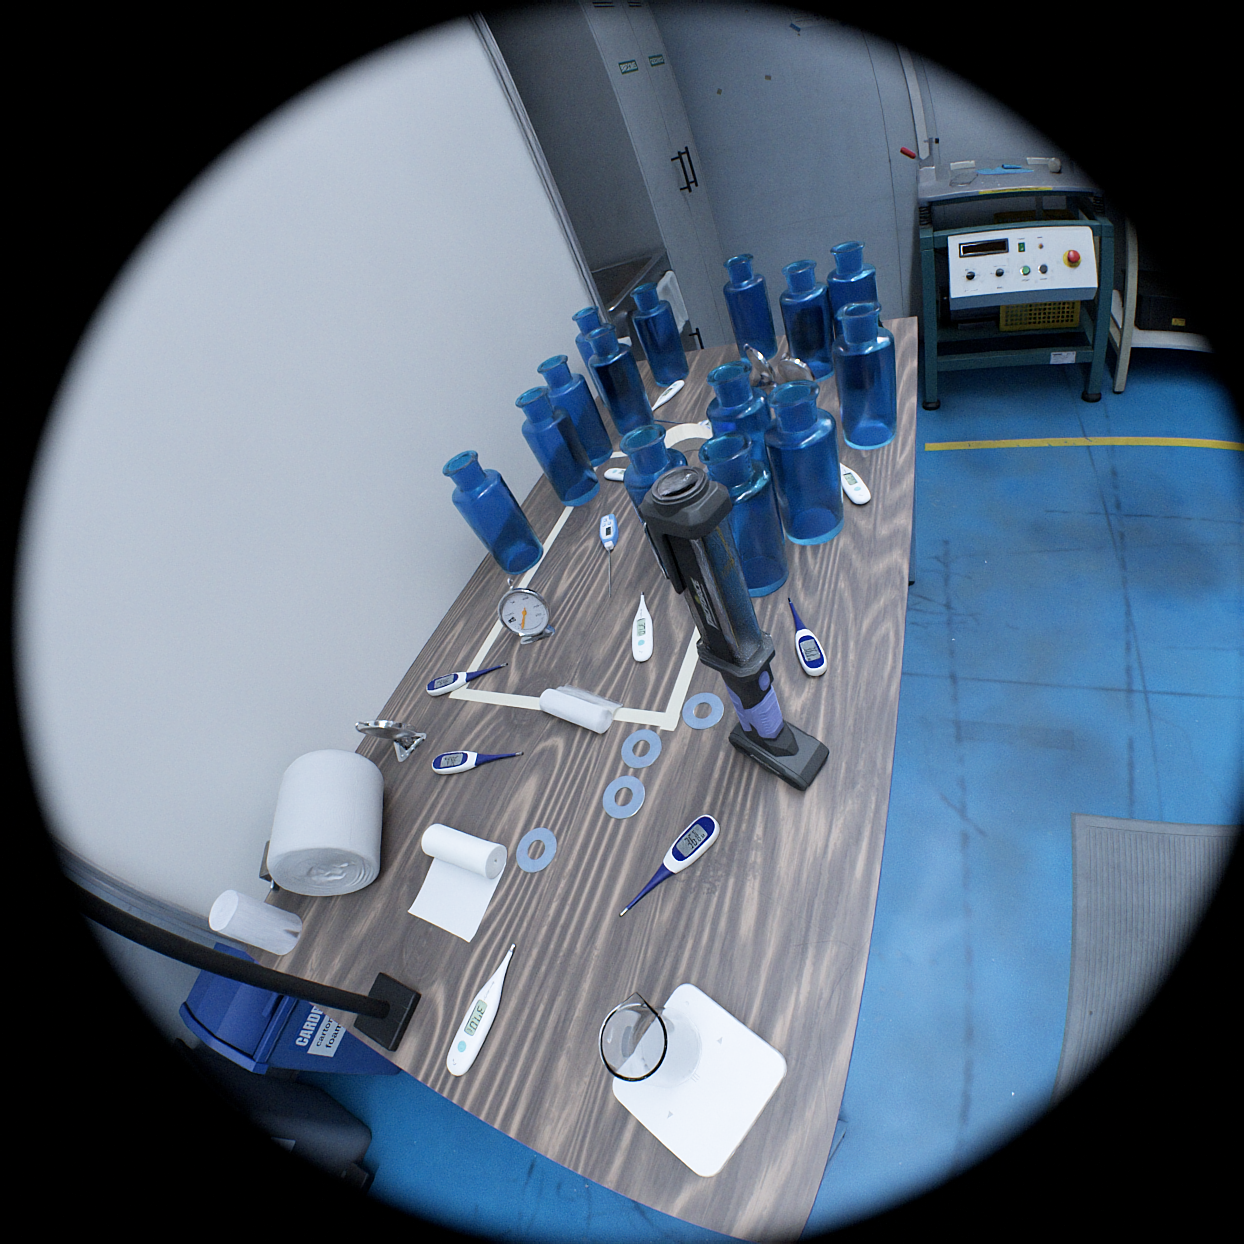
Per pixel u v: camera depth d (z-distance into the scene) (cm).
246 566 65.0
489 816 64.9
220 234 56.8
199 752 60.5
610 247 193.7
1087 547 147.3
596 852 57.4
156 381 53.5
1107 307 158.5
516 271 105.3
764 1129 37.3
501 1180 96.7
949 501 177.2
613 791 61.3
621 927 51.5
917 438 203.4
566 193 182.5
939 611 151.8
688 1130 37.3
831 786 53.5
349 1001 47.5
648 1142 39.0
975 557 159.2
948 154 186.9
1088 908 95.1
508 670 80.4
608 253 195.8
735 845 53.0
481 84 90.7
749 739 55.5
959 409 206.5
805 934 45.8
